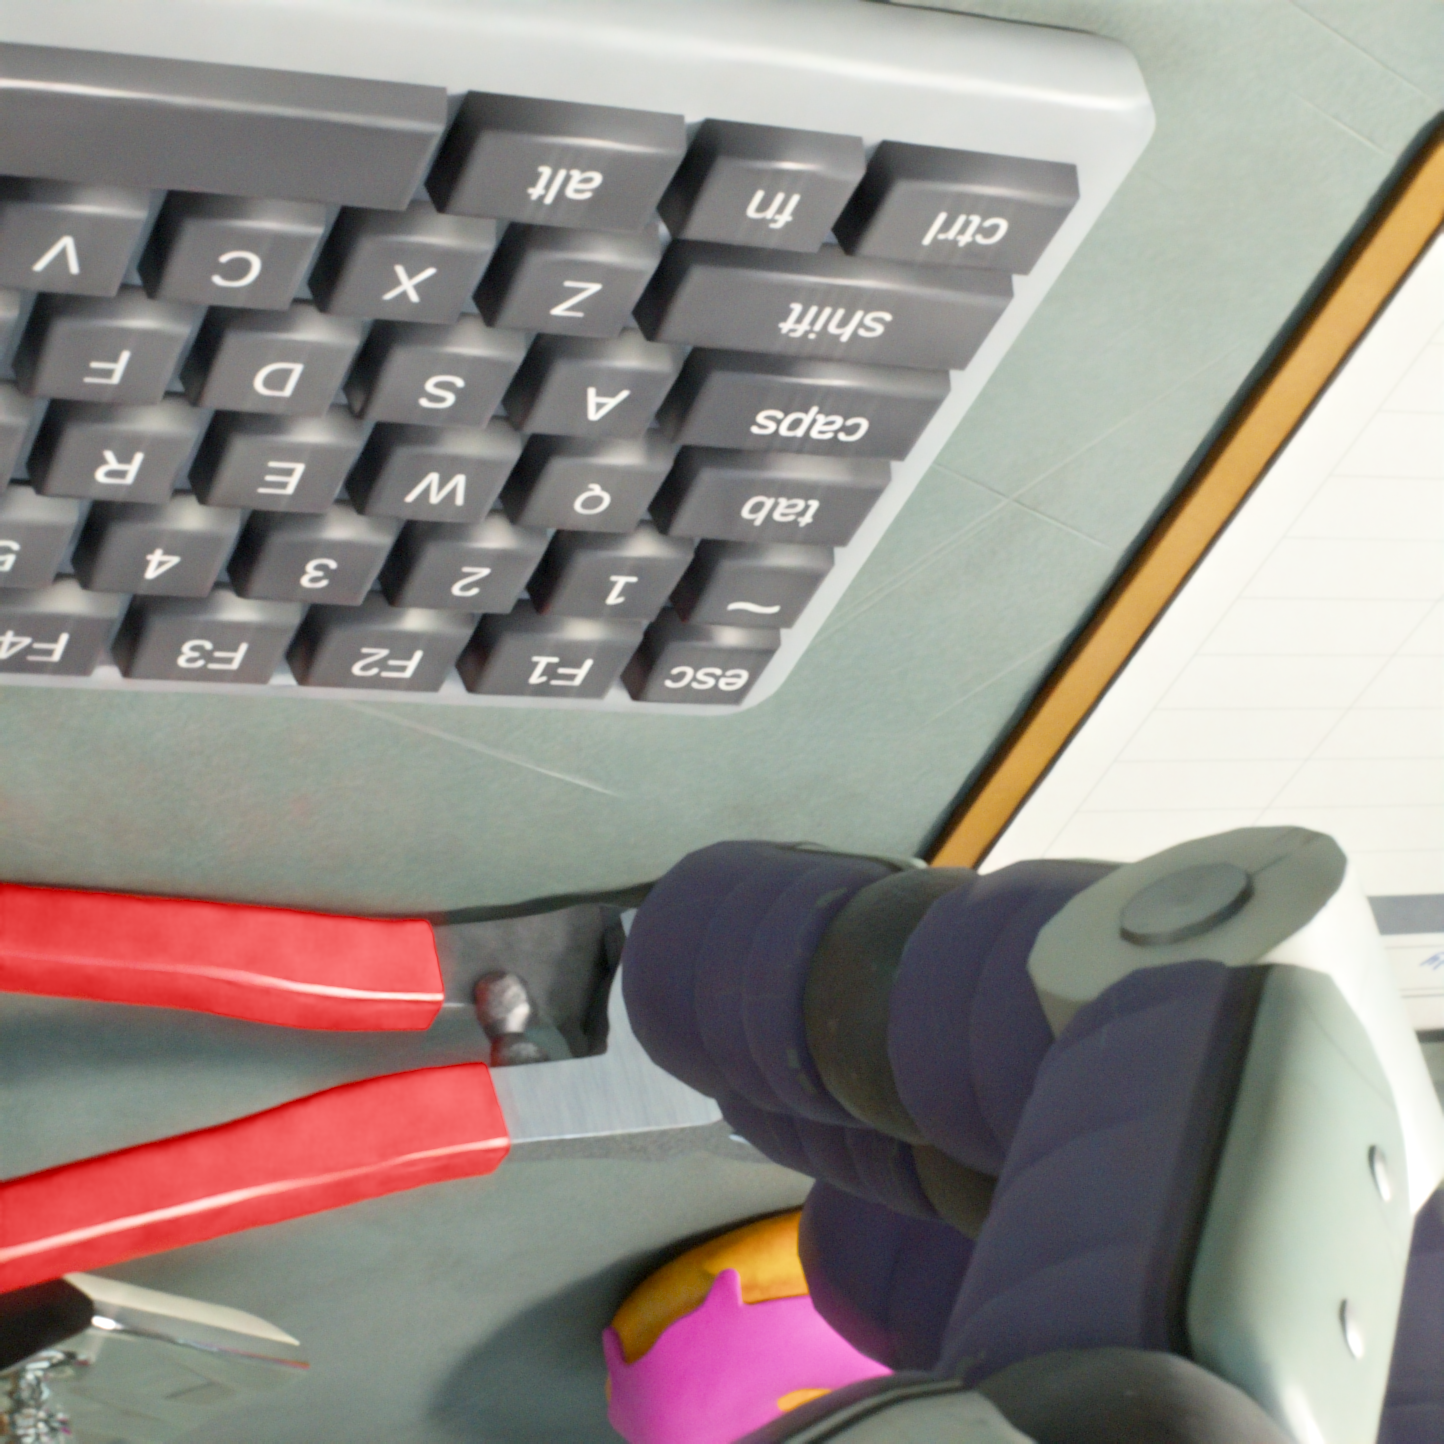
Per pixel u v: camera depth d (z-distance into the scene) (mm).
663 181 430
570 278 441
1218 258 501
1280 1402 119
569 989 615
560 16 414
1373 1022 143
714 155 430
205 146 407
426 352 447
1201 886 146
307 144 411
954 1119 154
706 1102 602
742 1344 754
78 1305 681
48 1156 679
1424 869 679
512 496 482
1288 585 576
